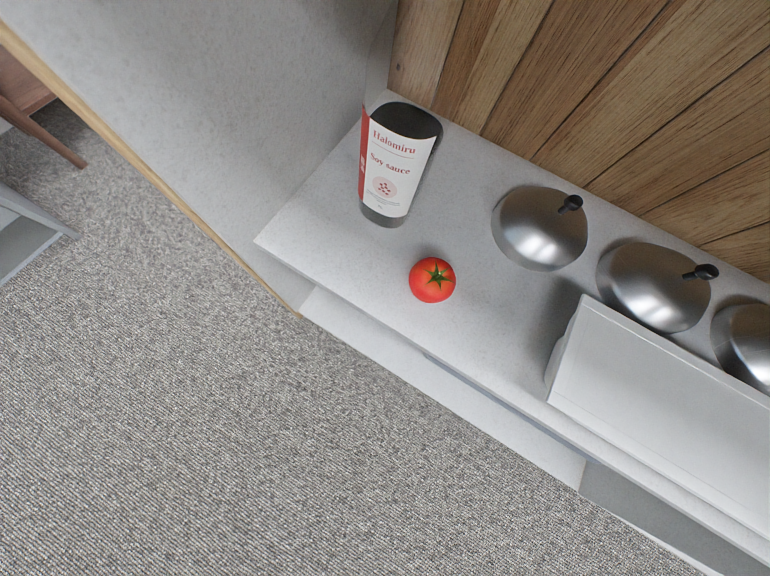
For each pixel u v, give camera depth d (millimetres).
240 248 325
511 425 646
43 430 673
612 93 301
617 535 693
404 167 242
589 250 372
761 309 329
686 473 236
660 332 324
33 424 676
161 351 752
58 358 727
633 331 275
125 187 906
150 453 675
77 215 861
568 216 327
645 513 484
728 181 310
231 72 197
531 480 718
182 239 862
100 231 850
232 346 770
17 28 109
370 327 696
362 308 322
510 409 525
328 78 298
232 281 830
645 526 474
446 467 713
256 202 305
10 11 105
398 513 673
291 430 714
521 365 314
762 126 263
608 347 268
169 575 605
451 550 657
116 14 131
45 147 932
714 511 281
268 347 776
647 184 356
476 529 675
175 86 170
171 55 159
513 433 641
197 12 159
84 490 642
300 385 750
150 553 614
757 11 216
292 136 298
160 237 858
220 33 176
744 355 314
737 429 252
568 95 324
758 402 261
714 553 390
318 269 333
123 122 156
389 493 685
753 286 373
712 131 284
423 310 326
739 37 229
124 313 777
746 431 252
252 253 355
